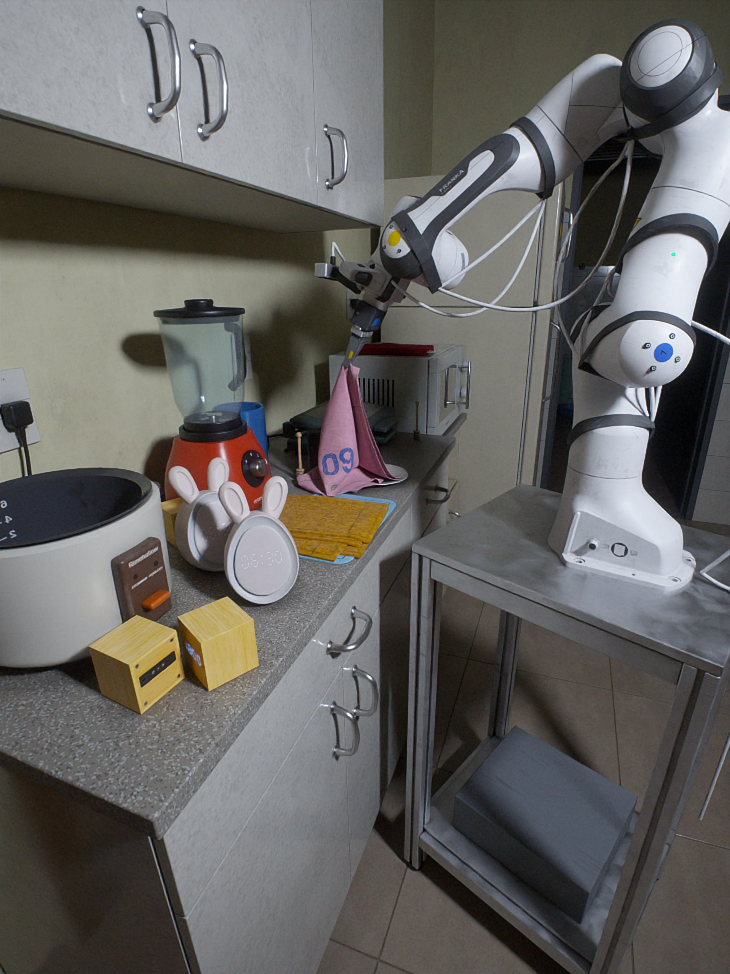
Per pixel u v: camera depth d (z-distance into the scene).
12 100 0.434
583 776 1.108
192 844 0.486
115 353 0.953
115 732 0.490
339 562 0.795
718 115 0.597
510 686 1.291
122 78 0.537
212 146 0.686
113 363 0.951
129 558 0.548
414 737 1.019
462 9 2.472
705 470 2.803
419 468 1.217
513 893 0.976
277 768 0.647
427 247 0.781
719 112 0.599
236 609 0.574
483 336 1.952
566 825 1.004
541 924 0.932
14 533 0.663
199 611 0.571
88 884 0.544
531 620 0.742
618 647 0.657
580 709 1.612
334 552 0.810
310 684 0.718
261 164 0.797
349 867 1.016
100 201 0.872
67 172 0.657
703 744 0.957
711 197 0.610
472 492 2.185
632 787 1.346
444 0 2.485
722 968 0.954
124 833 0.465
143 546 0.570
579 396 0.777
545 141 0.709
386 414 1.394
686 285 0.638
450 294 0.866
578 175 2.550
